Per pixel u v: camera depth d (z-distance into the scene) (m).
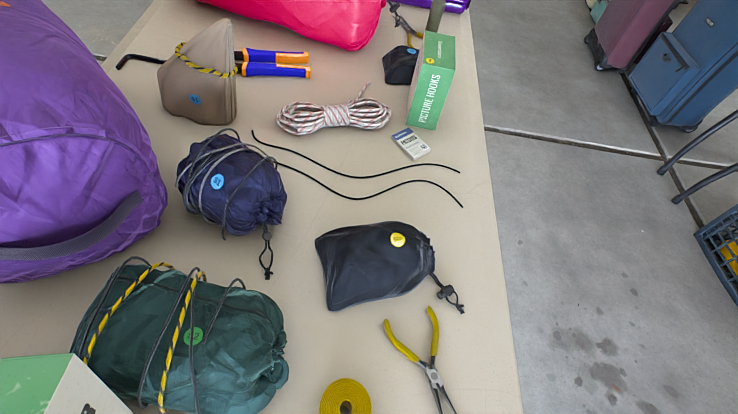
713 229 1.718
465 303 0.595
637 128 2.172
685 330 1.485
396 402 0.503
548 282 1.527
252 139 0.733
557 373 1.325
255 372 0.444
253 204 0.556
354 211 0.667
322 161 0.724
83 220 0.469
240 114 0.767
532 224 1.684
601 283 1.556
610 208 1.797
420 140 0.782
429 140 0.794
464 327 0.572
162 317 0.448
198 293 0.481
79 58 0.480
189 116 0.734
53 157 0.415
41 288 0.530
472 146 0.800
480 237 0.670
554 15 2.824
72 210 0.454
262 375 0.473
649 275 1.608
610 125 2.158
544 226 1.686
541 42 2.582
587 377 1.331
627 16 2.251
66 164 0.426
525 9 2.822
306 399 0.491
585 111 2.204
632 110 2.265
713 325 1.515
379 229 0.570
